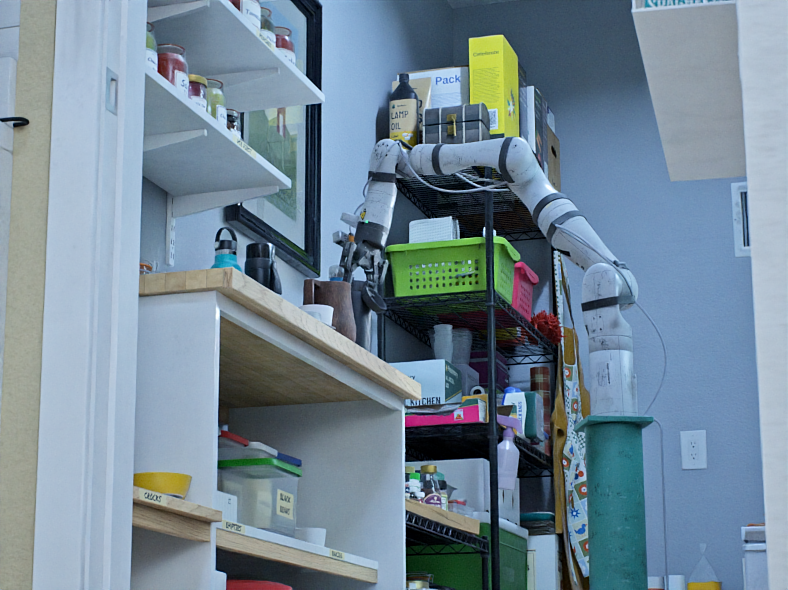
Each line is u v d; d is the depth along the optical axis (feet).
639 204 20.739
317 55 16.561
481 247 17.710
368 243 13.333
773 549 3.698
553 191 12.858
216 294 10.170
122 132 8.074
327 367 11.941
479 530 17.113
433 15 21.139
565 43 21.478
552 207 12.618
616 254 20.693
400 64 19.618
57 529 7.537
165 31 12.560
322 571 12.237
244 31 12.564
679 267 20.423
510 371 20.784
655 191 20.713
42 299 7.865
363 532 13.402
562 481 19.465
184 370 10.122
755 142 3.902
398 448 13.462
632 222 20.718
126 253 8.001
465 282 17.714
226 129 11.968
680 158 6.249
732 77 5.467
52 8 8.189
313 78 16.419
